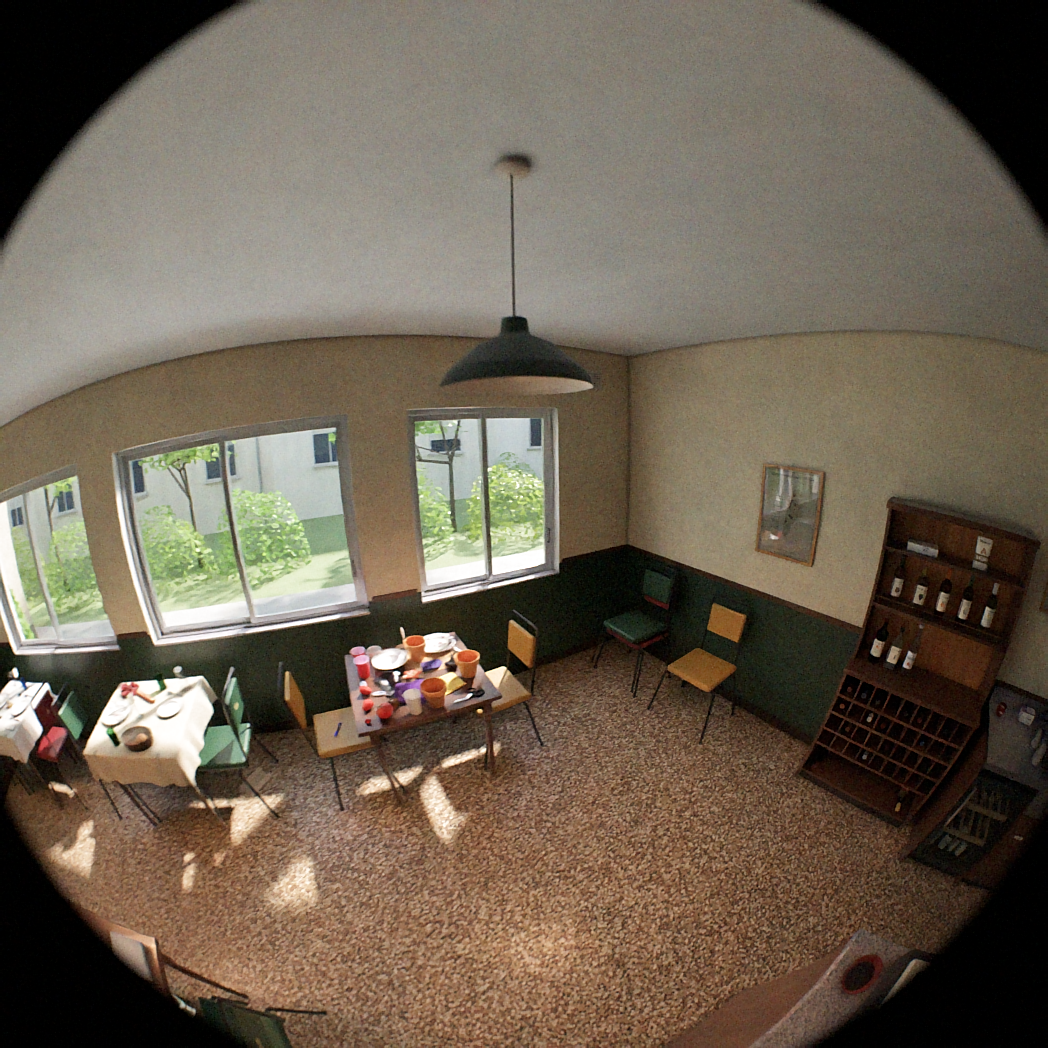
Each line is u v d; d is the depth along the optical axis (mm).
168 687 1481
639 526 3399
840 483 1721
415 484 2616
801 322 1554
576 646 3527
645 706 2694
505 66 293
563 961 817
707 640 2804
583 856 1453
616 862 1388
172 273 660
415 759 2186
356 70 232
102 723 914
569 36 208
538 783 2014
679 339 2400
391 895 1141
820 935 506
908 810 880
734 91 264
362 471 2293
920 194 240
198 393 1622
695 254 1078
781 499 2112
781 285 1167
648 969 701
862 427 1527
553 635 3360
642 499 3317
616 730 2461
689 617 2967
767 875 1047
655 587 3053
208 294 933
